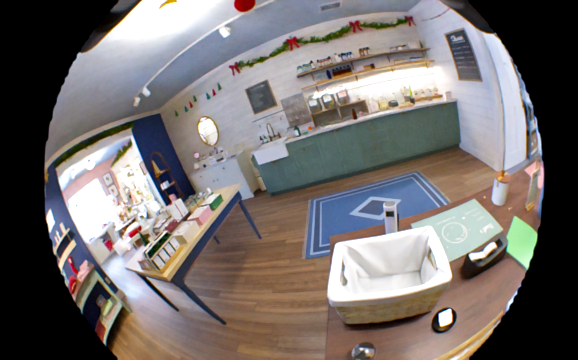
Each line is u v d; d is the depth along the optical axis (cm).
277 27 223.5
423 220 52.0
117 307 124.9
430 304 25.2
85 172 325.3
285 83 309.2
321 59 275.4
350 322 32.9
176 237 124.1
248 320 127.8
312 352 89.1
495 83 98.7
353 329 31.8
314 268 164.0
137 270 104.8
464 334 14.9
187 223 136.8
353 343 28.5
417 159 272.4
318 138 283.8
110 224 384.6
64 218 102.6
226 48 235.7
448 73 199.3
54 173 84.6
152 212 436.9
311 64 271.4
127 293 181.5
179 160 413.2
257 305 141.7
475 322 15.1
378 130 262.5
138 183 453.3
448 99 217.6
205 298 161.5
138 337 101.0
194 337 113.6
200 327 125.2
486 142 162.3
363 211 213.8
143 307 152.8
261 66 300.0
